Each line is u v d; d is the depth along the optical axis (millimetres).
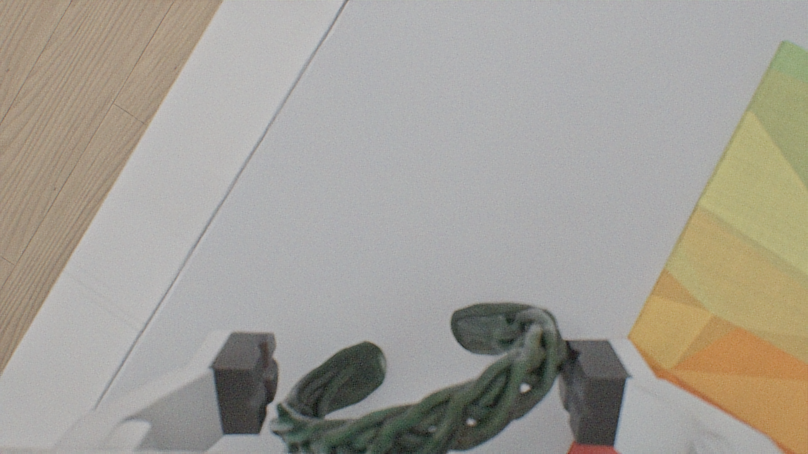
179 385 99
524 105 140
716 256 140
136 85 1053
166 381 100
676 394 97
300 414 123
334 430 98
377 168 143
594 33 138
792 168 138
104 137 1064
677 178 141
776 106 136
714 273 141
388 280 146
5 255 1093
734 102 139
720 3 136
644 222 142
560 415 148
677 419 93
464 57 139
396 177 143
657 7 137
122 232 149
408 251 145
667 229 142
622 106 139
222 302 147
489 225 143
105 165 1070
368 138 142
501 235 144
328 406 136
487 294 145
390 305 146
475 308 137
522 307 128
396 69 140
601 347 113
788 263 140
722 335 142
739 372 143
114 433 86
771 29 137
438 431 93
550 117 140
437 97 141
